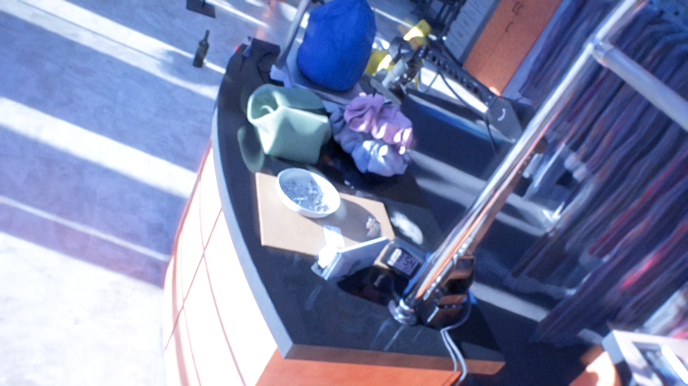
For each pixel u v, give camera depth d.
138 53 3.731
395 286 1.456
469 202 4.089
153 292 2.247
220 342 1.502
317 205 1.560
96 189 2.564
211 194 1.712
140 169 2.808
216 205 1.637
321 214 1.503
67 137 2.760
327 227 1.525
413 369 1.457
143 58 3.707
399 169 1.916
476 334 1.443
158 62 3.751
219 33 4.565
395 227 1.679
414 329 1.356
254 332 1.344
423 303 1.394
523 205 4.457
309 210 1.513
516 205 4.400
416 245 1.651
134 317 2.117
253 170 1.596
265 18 5.306
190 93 3.609
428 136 4.734
